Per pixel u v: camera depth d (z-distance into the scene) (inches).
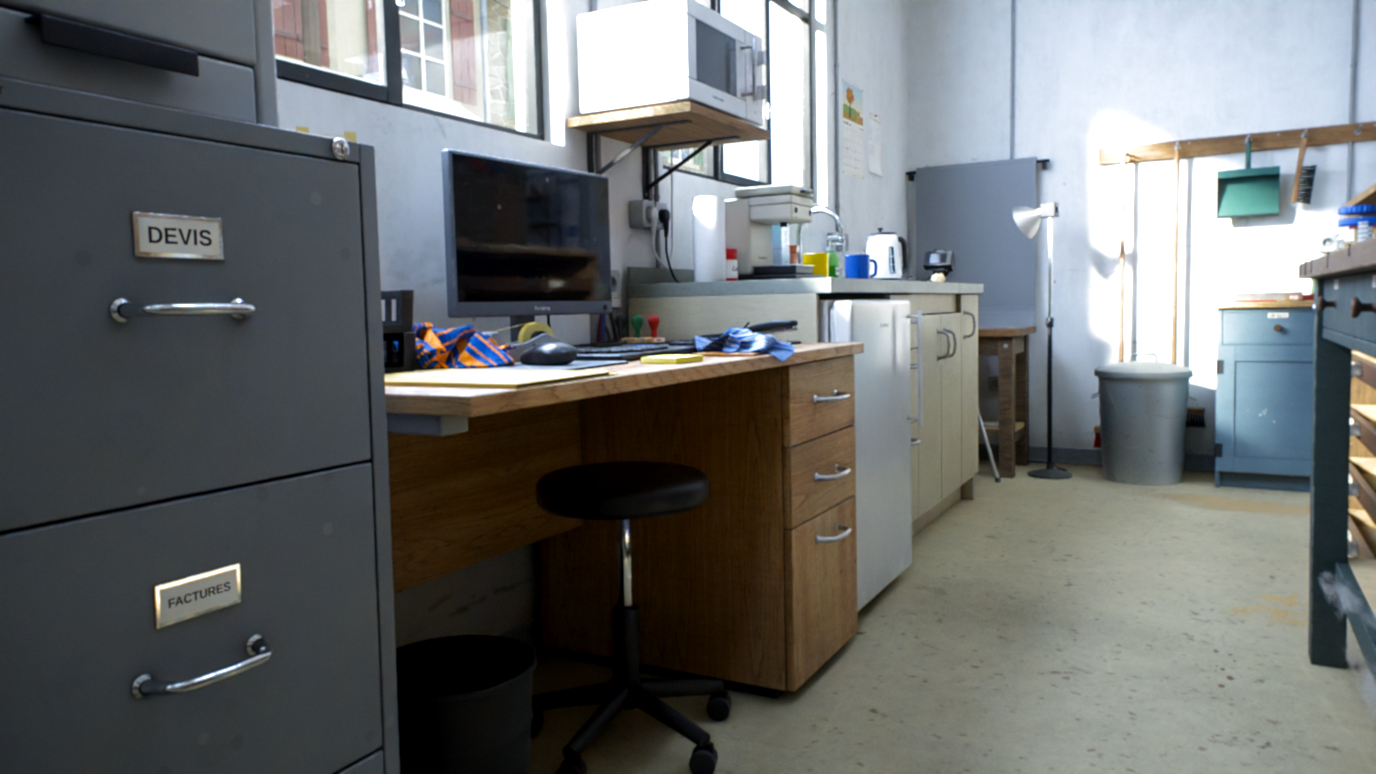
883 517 104.23
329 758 40.19
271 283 37.38
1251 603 103.36
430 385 48.16
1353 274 65.60
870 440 99.96
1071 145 188.43
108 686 32.19
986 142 196.00
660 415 83.08
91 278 31.50
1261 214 171.57
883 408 103.78
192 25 38.08
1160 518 143.22
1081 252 188.85
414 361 58.50
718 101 96.11
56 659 30.76
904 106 201.06
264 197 37.07
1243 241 175.83
